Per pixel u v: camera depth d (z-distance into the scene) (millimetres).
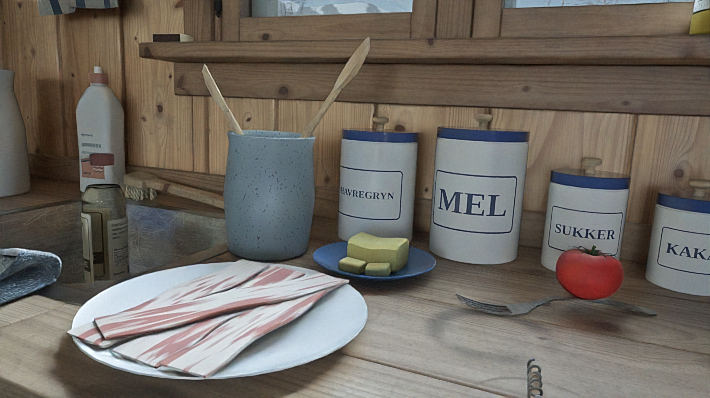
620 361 390
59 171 1091
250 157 569
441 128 631
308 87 819
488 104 708
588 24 657
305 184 595
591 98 654
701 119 621
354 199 677
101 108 911
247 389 331
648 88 627
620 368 379
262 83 853
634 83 632
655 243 571
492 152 594
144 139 999
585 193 568
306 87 820
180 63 917
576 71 657
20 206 828
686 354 407
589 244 575
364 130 674
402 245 570
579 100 660
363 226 676
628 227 657
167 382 335
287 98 838
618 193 566
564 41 594
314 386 338
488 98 707
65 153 1106
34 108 1118
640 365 385
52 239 841
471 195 607
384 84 765
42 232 824
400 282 546
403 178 672
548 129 694
